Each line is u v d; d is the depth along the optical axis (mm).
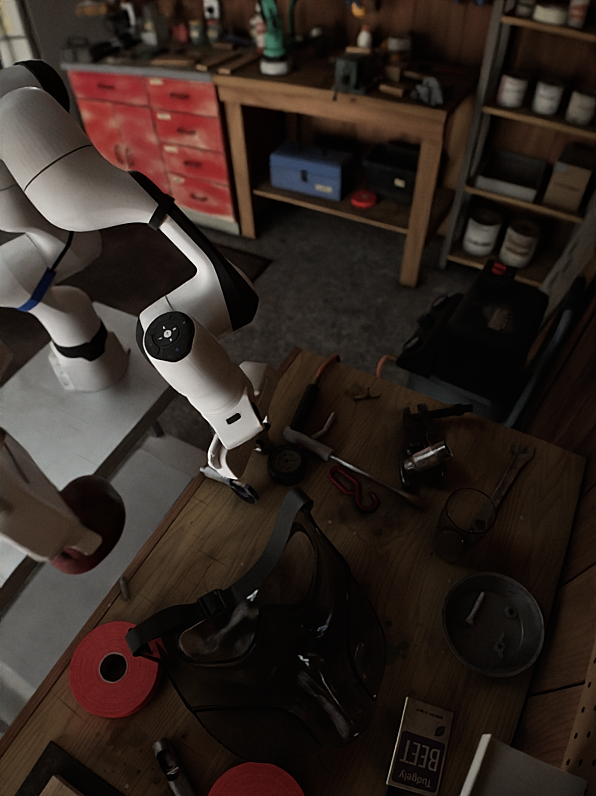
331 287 2525
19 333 2394
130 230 2925
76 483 406
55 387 1126
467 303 1144
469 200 2517
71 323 966
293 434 861
